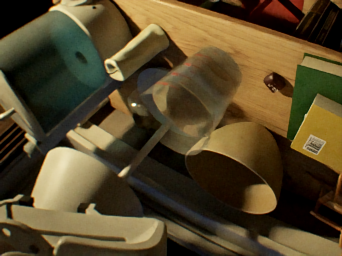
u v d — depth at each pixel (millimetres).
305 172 578
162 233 173
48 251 121
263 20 781
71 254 121
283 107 489
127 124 744
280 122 515
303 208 633
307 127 410
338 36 722
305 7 711
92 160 377
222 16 437
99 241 134
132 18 508
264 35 417
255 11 622
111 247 132
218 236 610
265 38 419
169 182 626
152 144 466
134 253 136
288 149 553
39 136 393
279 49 421
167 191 589
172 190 612
